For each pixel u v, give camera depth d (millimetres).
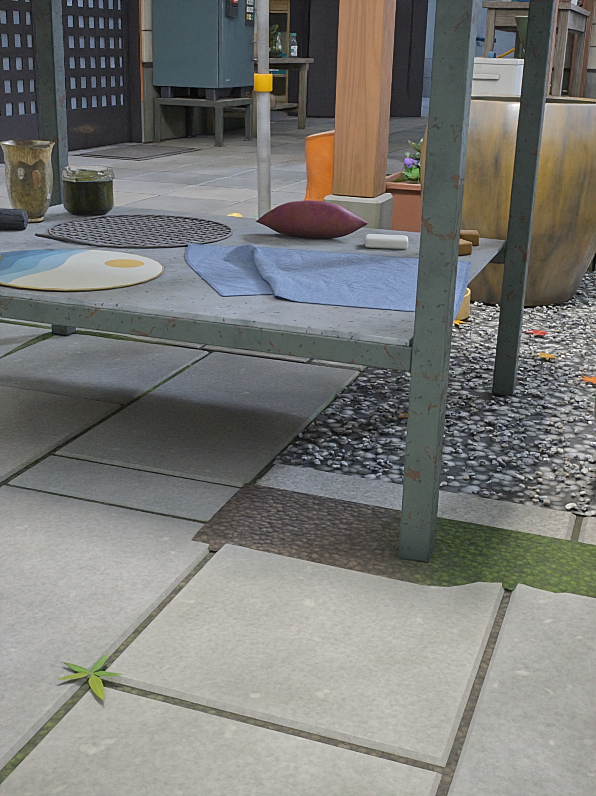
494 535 1092
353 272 1247
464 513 1148
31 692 814
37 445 1304
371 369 1669
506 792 718
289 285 1132
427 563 1031
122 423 1390
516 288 1487
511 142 1932
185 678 837
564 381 1632
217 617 927
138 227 1495
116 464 1263
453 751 767
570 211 1979
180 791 712
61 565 1012
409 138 5887
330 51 7239
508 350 1519
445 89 885
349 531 1093
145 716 791
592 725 792
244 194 3520
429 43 10739
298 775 731
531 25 1373
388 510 1143
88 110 4747
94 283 1142
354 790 718
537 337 1886
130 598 955
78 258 1263
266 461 1281
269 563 1026
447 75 881
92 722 782
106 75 4858
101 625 910
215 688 825
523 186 1440
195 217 1612
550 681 846
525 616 942
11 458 1262
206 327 1041
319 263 1293
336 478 1232
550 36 1377
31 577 987
